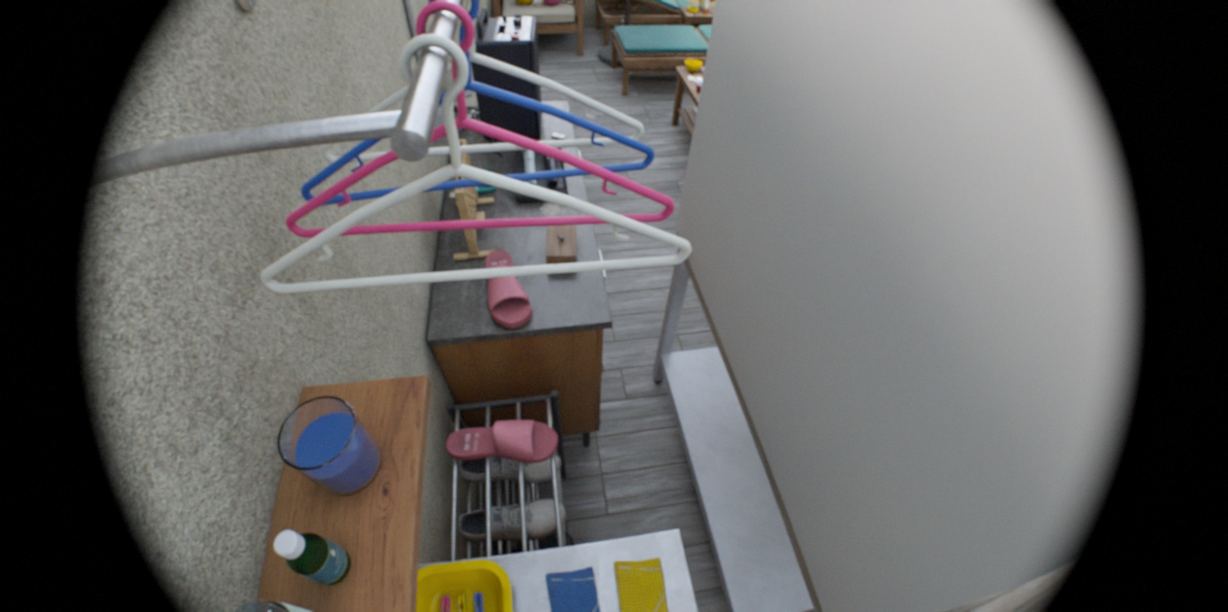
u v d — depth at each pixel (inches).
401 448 20.04
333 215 27.17
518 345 48.45
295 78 22.93
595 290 49.77
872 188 21.65
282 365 20.24
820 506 29.05
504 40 58.07
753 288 35.92
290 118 22.38
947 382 18.24
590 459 69.58
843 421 25.97
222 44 16.44
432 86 10.04
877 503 23.29
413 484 19.04
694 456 61.01
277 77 21.07
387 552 17.20
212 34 15.68
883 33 19.23
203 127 15.52
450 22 12.87
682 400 66.39
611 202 110.63
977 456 16.82
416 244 45.47
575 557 32.77
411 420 20.94
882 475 22.80
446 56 11.54
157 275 13.00
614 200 111.29
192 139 8.61
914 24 17.39
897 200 20.10
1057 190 12.70
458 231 55.18
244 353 17.47
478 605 30.22
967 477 17.34
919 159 18.47
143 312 12.26
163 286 13.26
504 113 65.34
